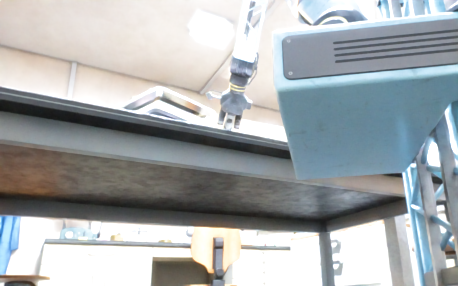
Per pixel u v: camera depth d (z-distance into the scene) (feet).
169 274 12.070
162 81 14.063
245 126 14.216
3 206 4.464
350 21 2.027
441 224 1.844
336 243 7.800
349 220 6.220
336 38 1.416
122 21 10.982
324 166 2.218
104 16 10.762
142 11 10.635
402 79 1.346
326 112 1.560
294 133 1.750
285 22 11.292
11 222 10.200
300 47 1.421
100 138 2.770
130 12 10.654
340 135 1.793
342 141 1.864
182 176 3.983
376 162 2.186
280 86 1.384
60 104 2.536
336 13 2.113
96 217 4.934
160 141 2.997
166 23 11.133
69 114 2.590
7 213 4.463
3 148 3.098
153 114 3.103
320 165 2.198
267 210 5.712
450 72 1.327
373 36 1.400
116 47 12.088
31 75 11.957
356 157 2.092
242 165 3.312
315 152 1.994
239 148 3.300
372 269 7.040
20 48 11.950
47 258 8.965
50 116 2.606
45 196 4.505
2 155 3.240
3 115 2.499
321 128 1.709
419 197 2.382
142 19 10.936
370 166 2.251
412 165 2.402
